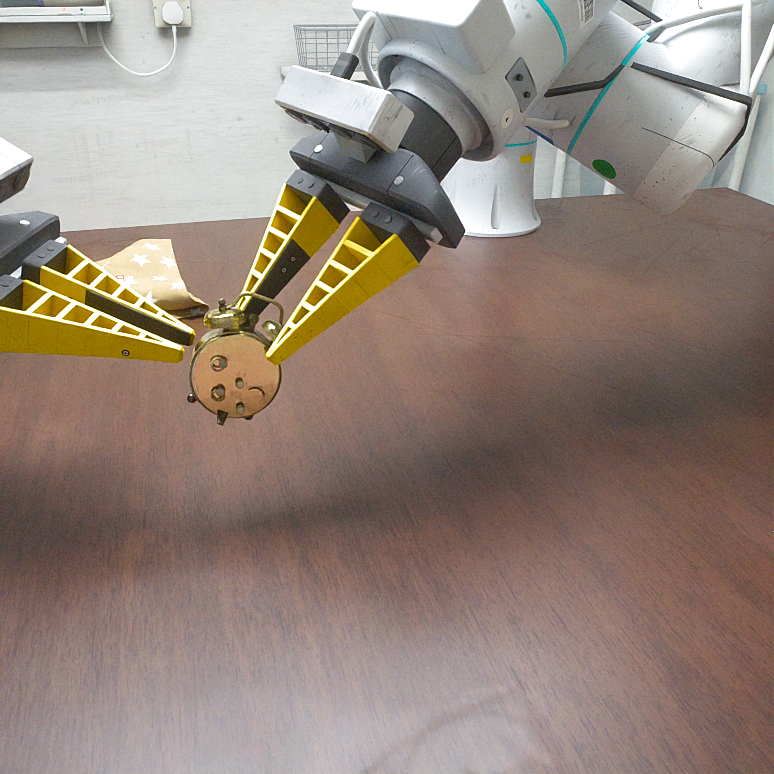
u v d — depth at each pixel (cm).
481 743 35.0
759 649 40.0
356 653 39.6
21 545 46.5
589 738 35.3
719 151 50.4
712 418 61.0
